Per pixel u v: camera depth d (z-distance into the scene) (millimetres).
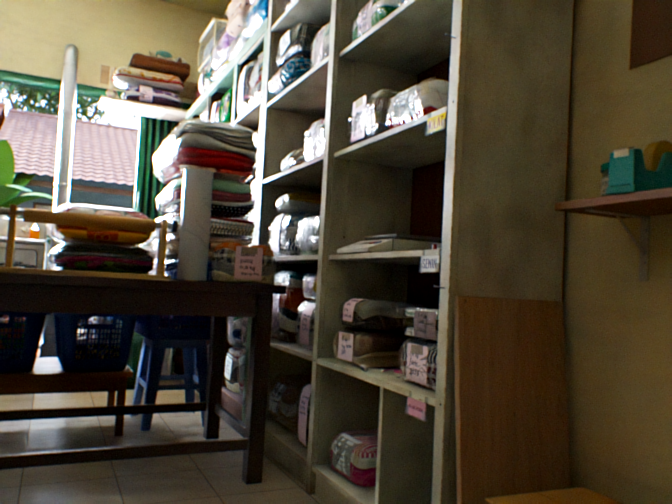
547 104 1601
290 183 2810
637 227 1439
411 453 1789
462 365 1426
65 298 1956
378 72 2274
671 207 1266
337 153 2160
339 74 2205
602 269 1520
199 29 5180
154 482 2166
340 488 1907
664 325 1361
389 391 1763
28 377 2586
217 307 2163
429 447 1816
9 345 2599
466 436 1408
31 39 4640
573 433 1568
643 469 1385
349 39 2226
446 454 1439
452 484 1444
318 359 2131
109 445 2600
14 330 2600
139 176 4964
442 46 2060
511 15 1557
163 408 2714
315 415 2131
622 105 1503
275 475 2304
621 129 1500
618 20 1535
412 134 1797
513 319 1507
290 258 2455
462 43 1490
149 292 2066
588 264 1560
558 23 1624
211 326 2820
